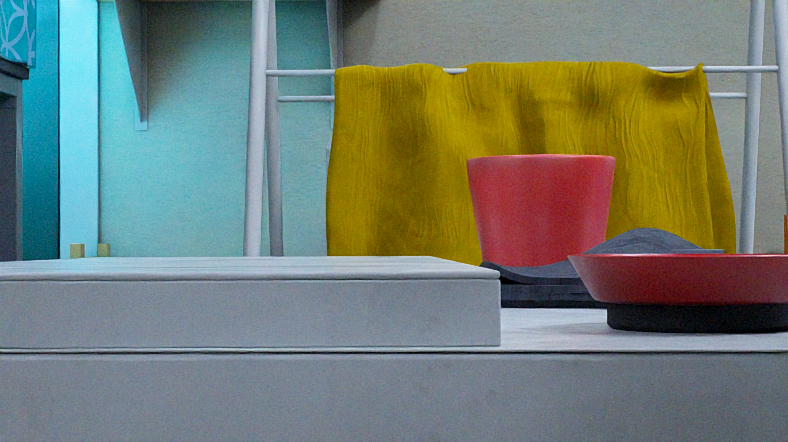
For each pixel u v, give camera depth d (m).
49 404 0.528
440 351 0.523
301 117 3.487
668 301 0.603
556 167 1.064
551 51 3.467
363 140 1.475
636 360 0.520
